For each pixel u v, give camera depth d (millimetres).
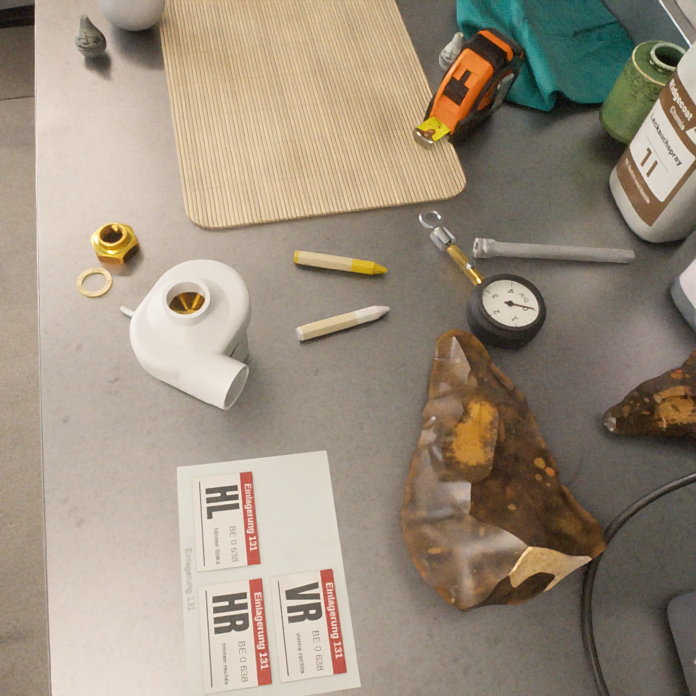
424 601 481
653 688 464
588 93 729
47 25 734
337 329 572
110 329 565
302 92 703
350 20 763
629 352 588
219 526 495
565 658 469
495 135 699
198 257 604
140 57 719
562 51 757
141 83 701
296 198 637
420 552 461
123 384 543
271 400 545
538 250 616
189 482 509
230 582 477
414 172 662
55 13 744
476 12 742
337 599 477
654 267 633
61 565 476
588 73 747
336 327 570
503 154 687
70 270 590
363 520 505
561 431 549
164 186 639
